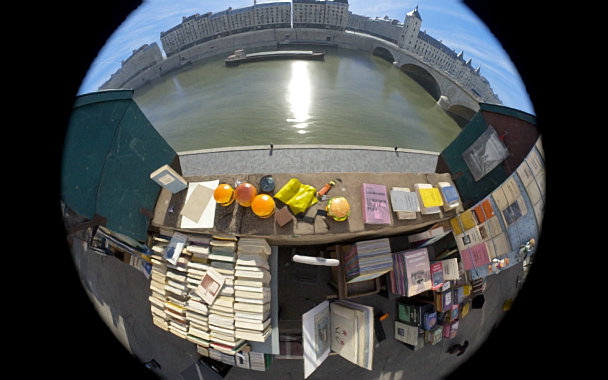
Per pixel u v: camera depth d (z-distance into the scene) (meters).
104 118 0.234
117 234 0.416
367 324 0.586
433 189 0.687
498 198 0.343
